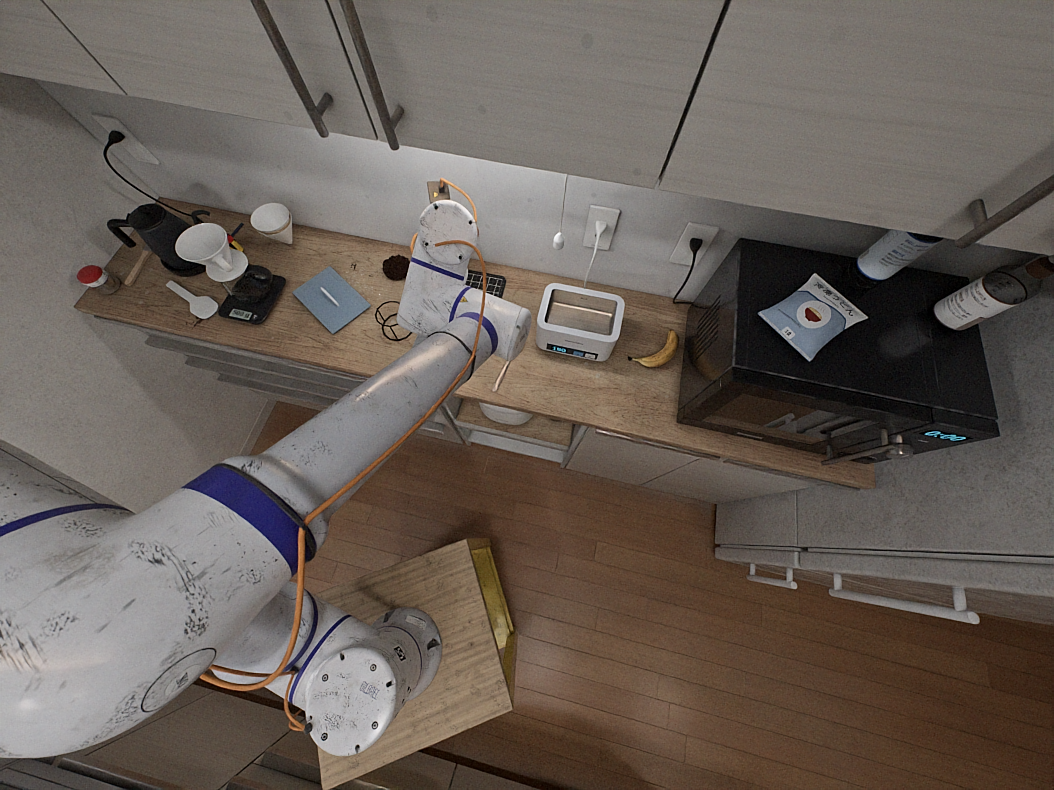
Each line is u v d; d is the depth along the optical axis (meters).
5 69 0.519
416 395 0.434
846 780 1.386
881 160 0.373
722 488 1.352
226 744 1.146
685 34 0.320
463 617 0.925
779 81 0.334
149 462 1.355
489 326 0.596
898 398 0.664
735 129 0.377
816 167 0.392
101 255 1.094
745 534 1.418
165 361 1.331
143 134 0.972
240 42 0.412
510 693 0.892
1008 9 0.270
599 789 1.373
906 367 0.685
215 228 0.905
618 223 0.879
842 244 0.797
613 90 0.370
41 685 0.187
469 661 0.893
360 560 1.639
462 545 0.983
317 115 0.427
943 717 1.453
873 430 0.726
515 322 0.617
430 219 0.591
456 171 0.851
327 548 1.656
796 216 0.763
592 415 0.947
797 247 0.782
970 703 1.469
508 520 1.699
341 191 0.991
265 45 0.408
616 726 1.438
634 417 0.945
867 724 1.444
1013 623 1.566
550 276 1.097
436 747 1.414
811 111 0.349
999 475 0.683
